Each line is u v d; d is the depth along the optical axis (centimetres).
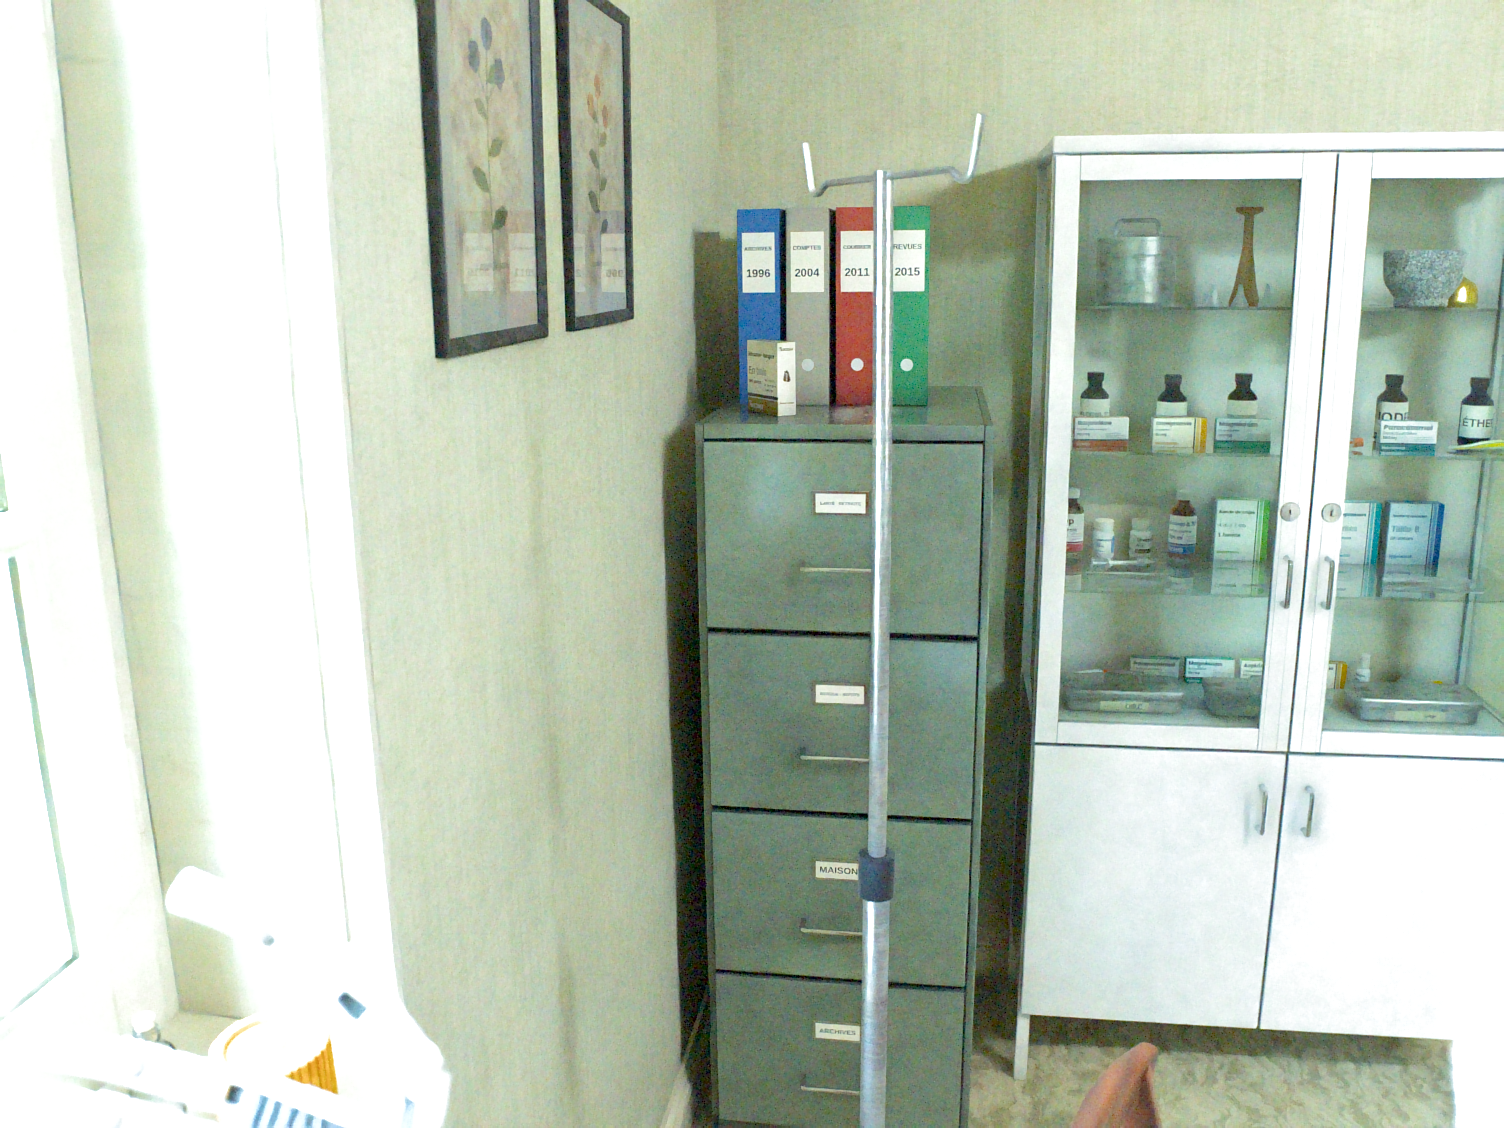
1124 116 232.5
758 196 247.2
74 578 92.4
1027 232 240.3
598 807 168.4
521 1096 137.8
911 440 190.9
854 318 213.1
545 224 136.3
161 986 103.6
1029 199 238.8
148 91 90.2
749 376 209.1
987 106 236.2
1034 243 240.5
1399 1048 244.7
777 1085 218.4
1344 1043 247.0
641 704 192.1
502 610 129.7
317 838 102.3
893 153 241.1
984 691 197.9
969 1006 210.9
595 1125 169.1
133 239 93.5
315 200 90.5
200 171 90.9
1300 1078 236.8
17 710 98.6
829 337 214.9
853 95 239.8
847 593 195.9
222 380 94.4
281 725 100.4
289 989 107.0
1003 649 259.8
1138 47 229.3
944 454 188.5
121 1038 98.3
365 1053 43.8
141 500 98.5
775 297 214.4
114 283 94.6
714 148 242.2
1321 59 224.5
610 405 170.5
